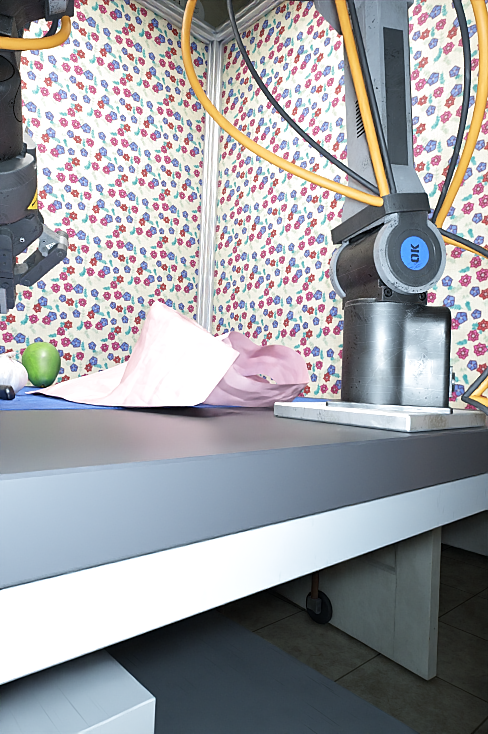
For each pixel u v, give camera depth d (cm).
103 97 103.2
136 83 108.3
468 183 74.8
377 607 139.8
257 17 111.1
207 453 20.9
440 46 79.1
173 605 20.4
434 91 79.5
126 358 107.8
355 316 40.5
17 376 56.0
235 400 52.3
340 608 150.8
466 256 74.6
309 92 99.6
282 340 102.3
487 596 180.8
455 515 37.6
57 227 97.2
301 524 25.7
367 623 142.3
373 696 120.3
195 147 119.2
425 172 80.1
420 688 124.3
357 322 40.3
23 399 50.6
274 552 24.4
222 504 20.8
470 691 123.9
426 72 80.7
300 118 101.1
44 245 43.1
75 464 17.2
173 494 19.1
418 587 129.5
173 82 114.7
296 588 166.8
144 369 45.3
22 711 41.8
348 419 36.8
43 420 31.5
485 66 30.8
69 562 16.4
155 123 111.7
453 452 35.0
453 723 111.9
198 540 20.1
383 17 39.5
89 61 101.0
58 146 97.1
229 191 117.1
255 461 22.0
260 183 109.2
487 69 30.9
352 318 40.8
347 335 41.4
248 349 54.0
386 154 36.3
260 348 53.9
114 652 94.1
